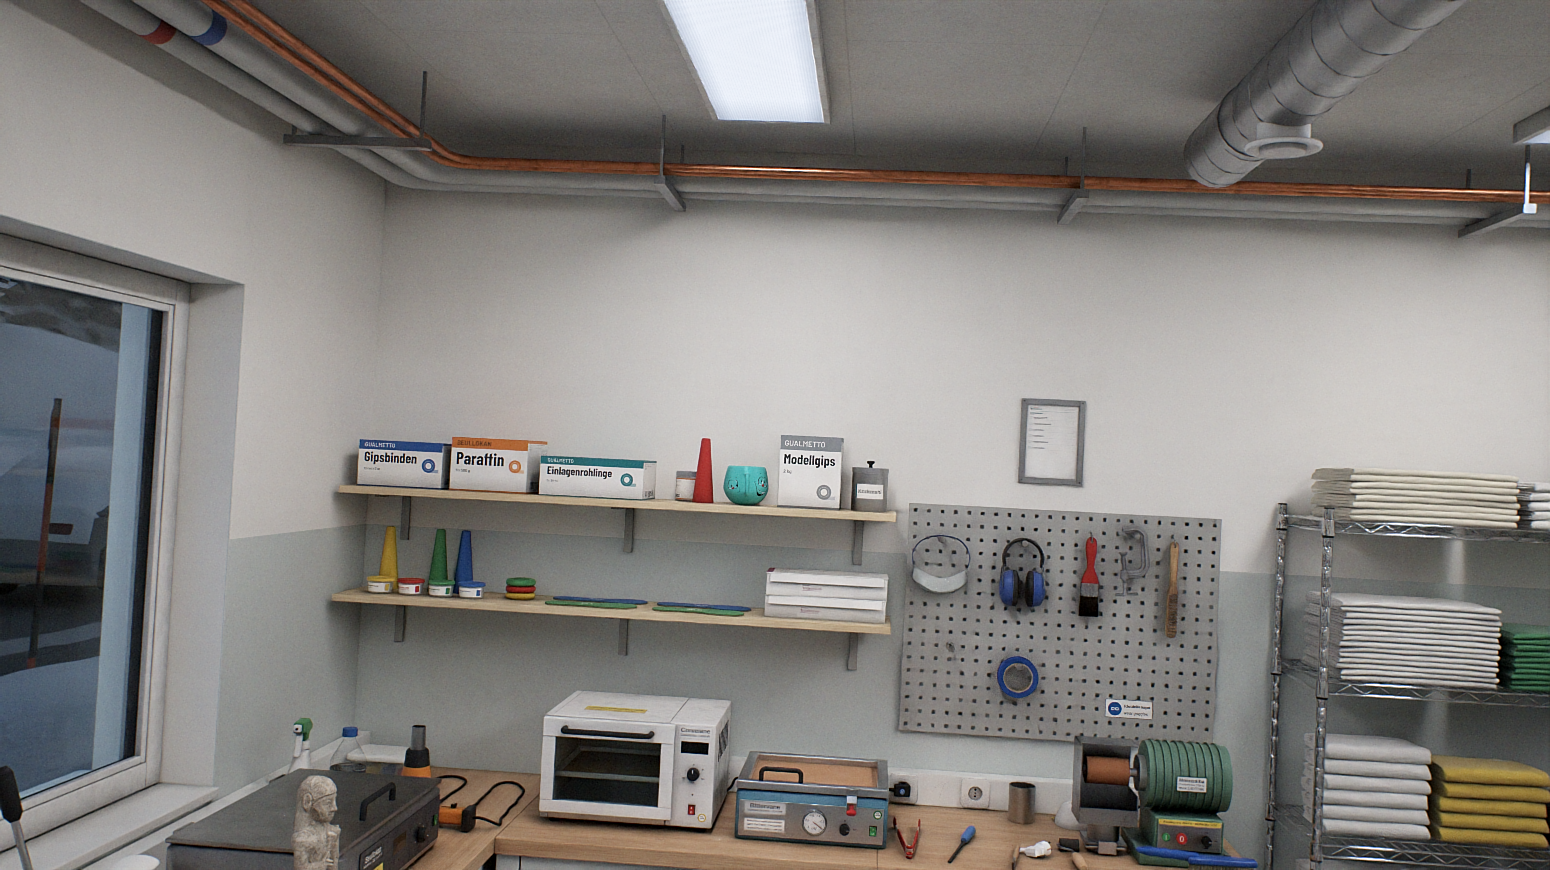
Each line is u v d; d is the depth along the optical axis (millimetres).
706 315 3708
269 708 3212
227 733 3006
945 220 3662
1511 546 3511
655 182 3335
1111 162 3627
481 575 3735
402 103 3373
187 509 2980
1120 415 3606
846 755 3635
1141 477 3596
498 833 3111
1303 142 2450
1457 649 3164
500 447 3518
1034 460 3617
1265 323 3582
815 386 3676
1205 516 3578
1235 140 2668
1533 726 3492
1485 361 3533
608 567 3706
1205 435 3585
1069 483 3600
